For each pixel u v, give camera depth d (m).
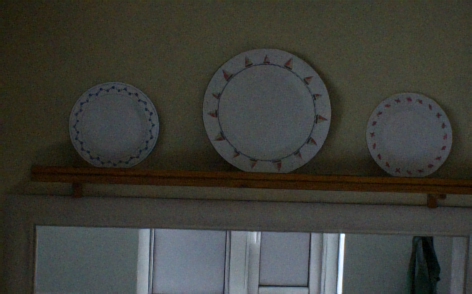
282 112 2.861
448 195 2.938
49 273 5.322
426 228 2.931
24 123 2.832
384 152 2.885
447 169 2.932
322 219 2.902
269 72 2.868
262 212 2.885
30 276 2.855
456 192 2.810
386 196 2.925
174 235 5.494
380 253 5.447
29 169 2.843
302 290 5.554
